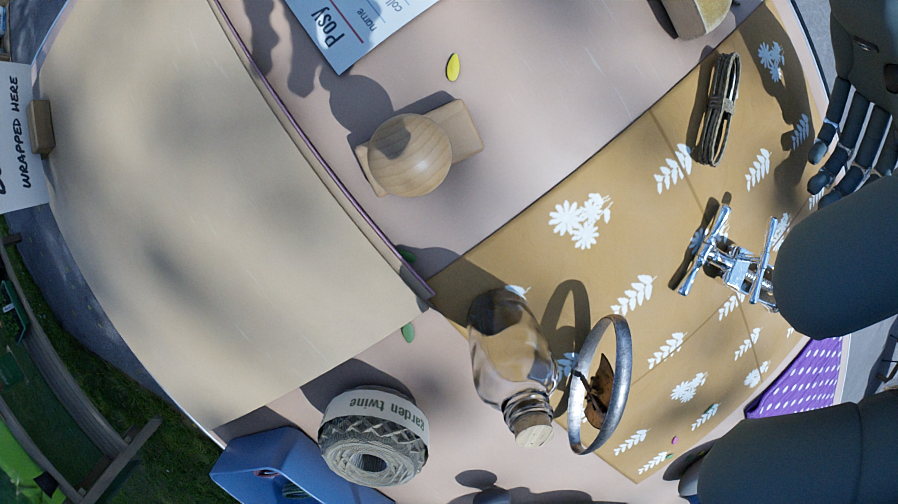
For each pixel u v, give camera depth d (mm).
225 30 162
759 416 230
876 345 1329
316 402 195
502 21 187
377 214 189
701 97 200
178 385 170
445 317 196
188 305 167
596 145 197
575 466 219
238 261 169
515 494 217
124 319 162
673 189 202
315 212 171
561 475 219
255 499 159
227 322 170
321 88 182
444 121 171
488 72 189
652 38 195
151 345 166
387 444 145
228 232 167
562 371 205
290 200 169
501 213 195
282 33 177
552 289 200
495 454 210
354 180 187
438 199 191
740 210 209
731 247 201
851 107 167
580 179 196
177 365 169
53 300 774
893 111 111
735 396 230
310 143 183
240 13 174
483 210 194
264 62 178
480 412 205
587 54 193
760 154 208
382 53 183
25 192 112
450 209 192
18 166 109
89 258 156
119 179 157
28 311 492
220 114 162
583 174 196
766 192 211
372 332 178
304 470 162
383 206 189
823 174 184
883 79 118
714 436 235
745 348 224
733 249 199
